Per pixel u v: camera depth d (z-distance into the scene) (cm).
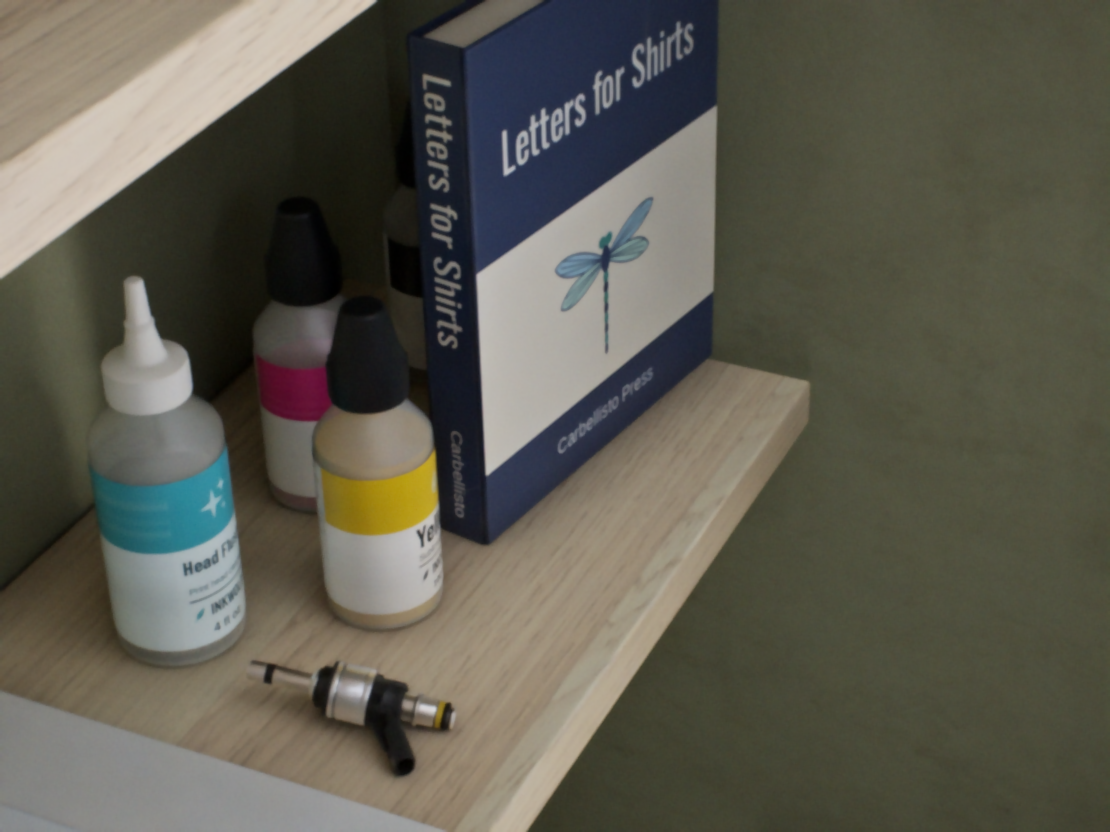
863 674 112.7
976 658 109.1
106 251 88.8
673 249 94.1
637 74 87.4
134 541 79.6
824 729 115.7
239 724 80.0
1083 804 110.8
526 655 82.9
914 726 113.0
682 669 117.9
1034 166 94.6
